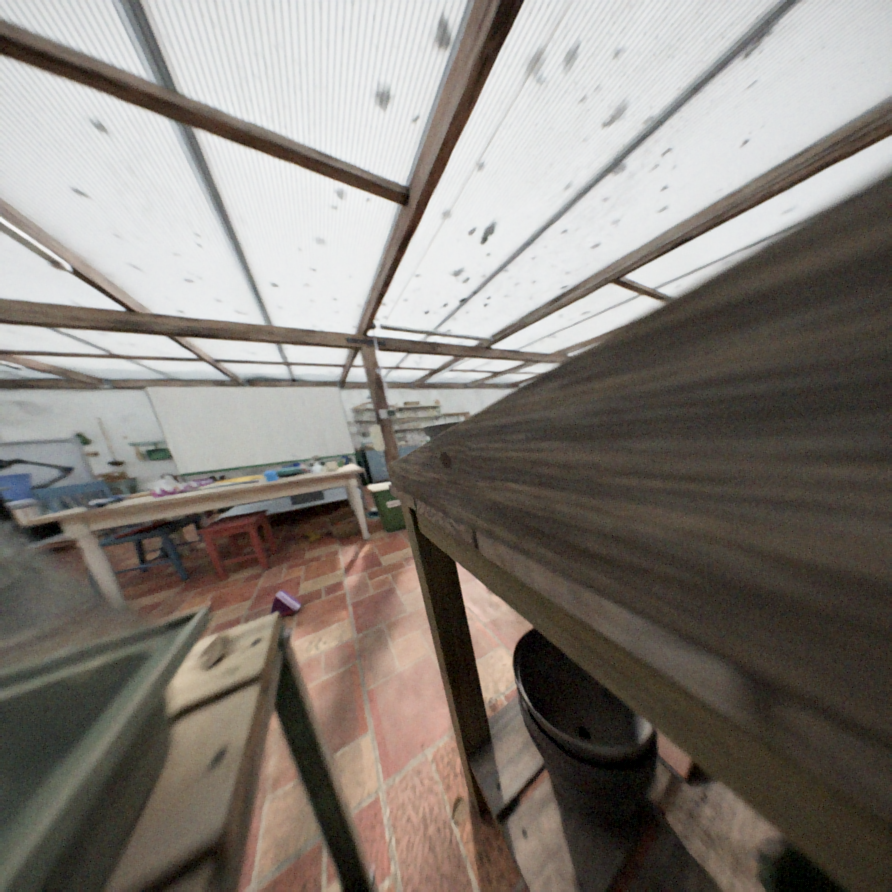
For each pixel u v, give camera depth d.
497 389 5.862
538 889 0.294
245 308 1.636
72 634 1.082
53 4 0.485
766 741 0.071
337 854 0.254
